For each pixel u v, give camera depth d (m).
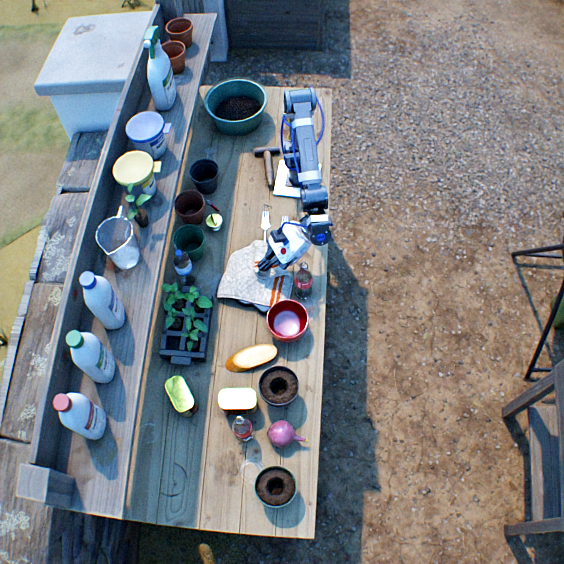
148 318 1.255
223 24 3.155
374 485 2.219
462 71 3.334
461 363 2.456
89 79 1.644
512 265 2.687
